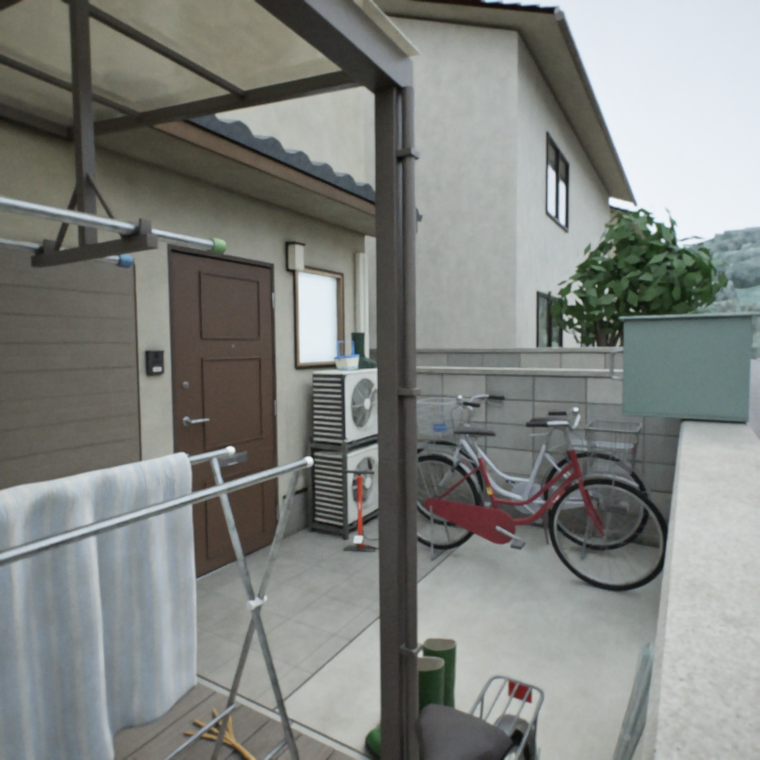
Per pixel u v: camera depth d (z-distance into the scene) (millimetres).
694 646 342
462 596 2976
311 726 1971
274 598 2973
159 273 2947
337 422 3880
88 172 1174
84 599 1214
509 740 916
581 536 3882
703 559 478
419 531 4017
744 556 484
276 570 3344
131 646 1368
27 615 1137
